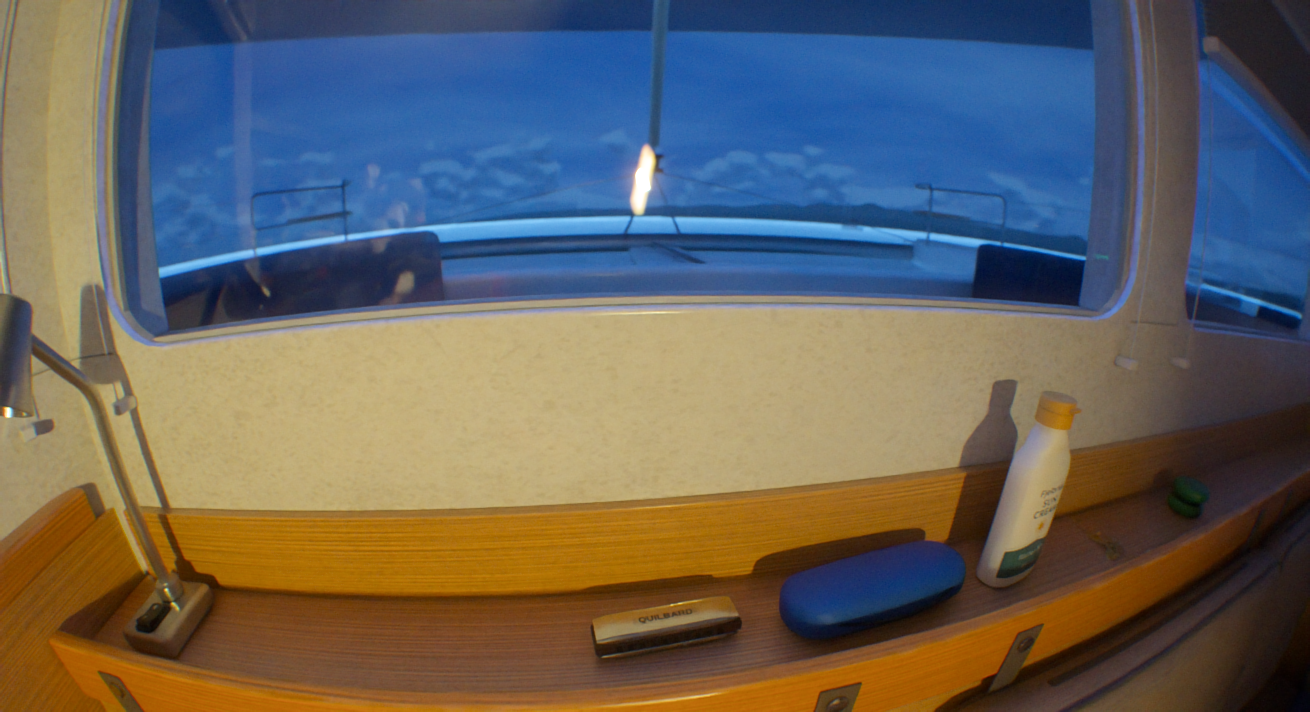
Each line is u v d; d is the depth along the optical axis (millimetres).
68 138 183
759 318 333
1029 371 389
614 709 246
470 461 336
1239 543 380
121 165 232
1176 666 290
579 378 328
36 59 134
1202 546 340
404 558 341
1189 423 477
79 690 194
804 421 366
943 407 384
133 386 266
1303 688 414
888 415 377
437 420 322
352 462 321
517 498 351
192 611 275
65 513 224
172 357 268
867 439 382
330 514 325
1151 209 354
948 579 335
